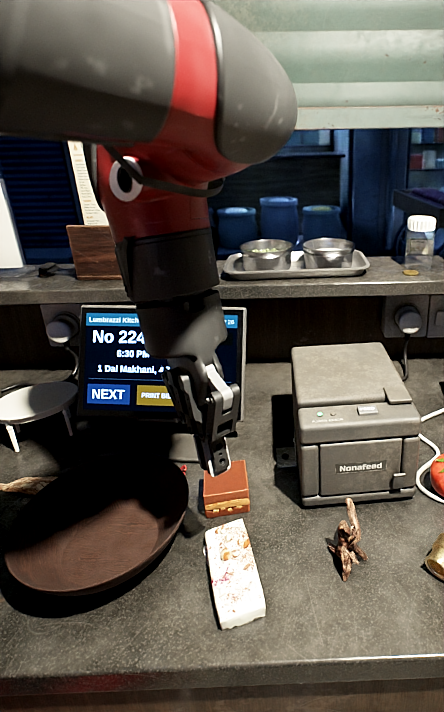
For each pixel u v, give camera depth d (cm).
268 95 26.5
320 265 71.4
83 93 18.0
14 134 18.9
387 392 52.8
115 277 71.7
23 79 16.3
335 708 40.7
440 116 84.0
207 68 22.2
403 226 395.2
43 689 37.7
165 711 40.2
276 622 40.6
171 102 21.4
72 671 37.2
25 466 60.3
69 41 16.6
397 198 383.1
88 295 68.4
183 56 21.0
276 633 39.7
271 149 29.9
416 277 70.8
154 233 35.2
